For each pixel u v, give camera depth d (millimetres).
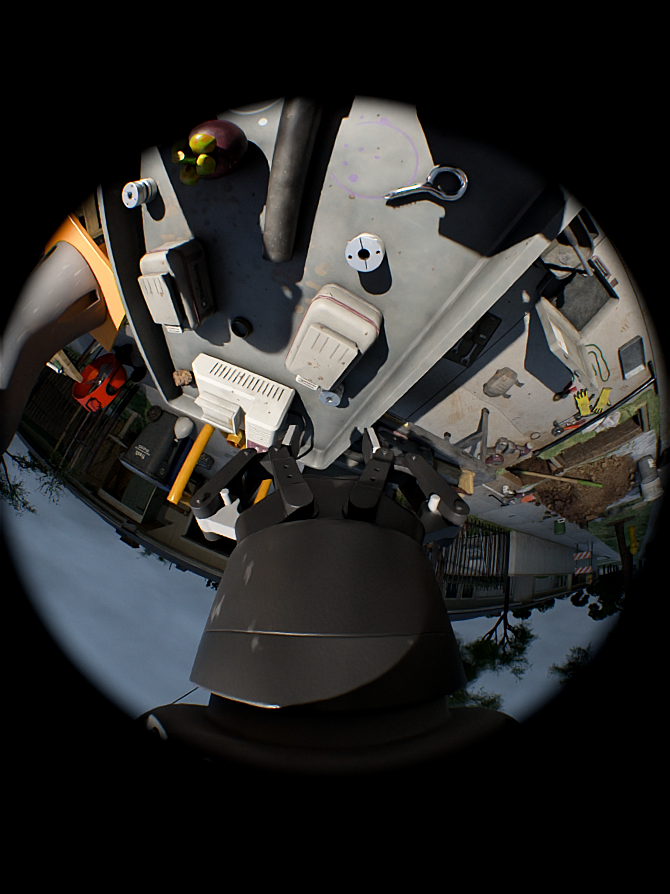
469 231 112
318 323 189
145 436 2418
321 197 120
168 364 385
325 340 194
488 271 123
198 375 311
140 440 2366
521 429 1256
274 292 219
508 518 2861
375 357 270
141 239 149
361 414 352
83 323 229
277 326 263
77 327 220
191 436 3311
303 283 204
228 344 308
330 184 108
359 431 345
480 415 1302
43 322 136
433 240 132
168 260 143
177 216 132
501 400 1131
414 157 72
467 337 878
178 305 193
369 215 128
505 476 1870
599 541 3267
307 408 407
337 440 450
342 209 128
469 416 1346
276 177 90
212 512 92
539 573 3281
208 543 6363
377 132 59
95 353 1807
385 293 193
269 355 312
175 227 144
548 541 3847
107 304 253
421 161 73
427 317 201
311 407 401
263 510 90
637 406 563
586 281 370
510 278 105
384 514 91
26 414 1994
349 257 150
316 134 62
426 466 124
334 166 92
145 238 149
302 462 520
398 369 263
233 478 109
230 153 65
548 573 3410
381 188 104
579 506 1559
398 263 162
